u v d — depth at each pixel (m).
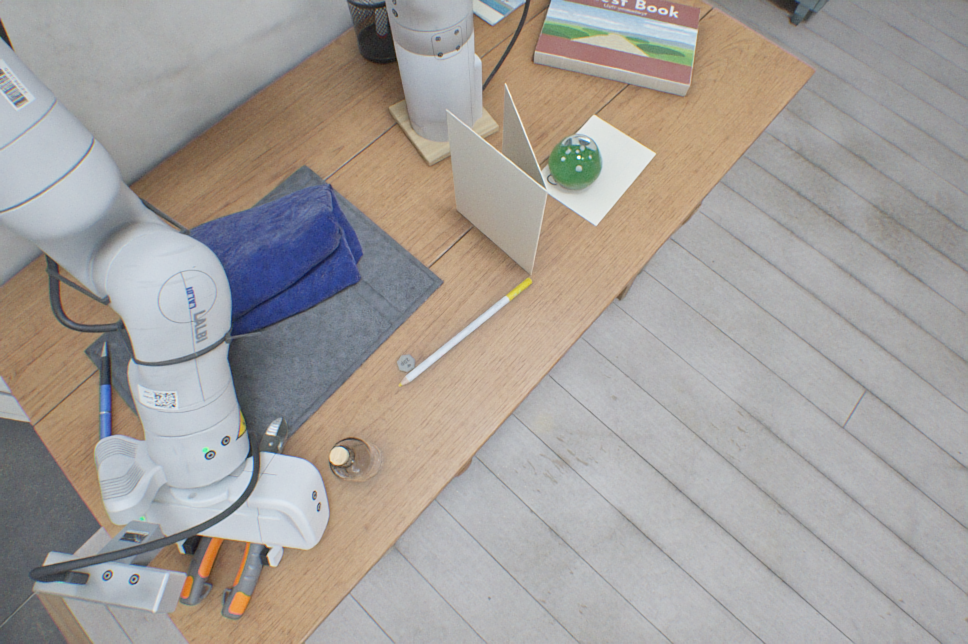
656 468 1.231
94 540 1.133
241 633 0.456
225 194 0.627
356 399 0.539
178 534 0.307
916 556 1.169
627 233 0.621
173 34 0.562
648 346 1.344
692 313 1.381
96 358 0.542
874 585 1.144
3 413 0.712
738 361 1.335
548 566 1.146
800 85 0.720
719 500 1.207
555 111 0.687
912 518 1.200
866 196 1.541
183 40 0.575
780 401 1.299
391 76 0.703
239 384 0.537
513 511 1.187
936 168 1.592
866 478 1.233
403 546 1.153
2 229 0.550
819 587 1.141
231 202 0.623
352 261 0.572
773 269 1.438
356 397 0.540
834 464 1.244
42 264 0.586
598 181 0.647
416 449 0.522
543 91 0.700
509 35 0.739
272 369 0.544
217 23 0.594
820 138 1.618
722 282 1.418
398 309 0.573
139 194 0.624
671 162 0.662
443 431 0.529
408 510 0.500
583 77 0.711
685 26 0.725
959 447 1.266
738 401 1.296
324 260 0.569
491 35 0.737
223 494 0.406
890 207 1.529
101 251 0.306
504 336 0.569
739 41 0.748
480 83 0.608
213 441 0.376
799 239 1.476
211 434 0.373
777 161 1.578
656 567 1.151
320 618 0.463
